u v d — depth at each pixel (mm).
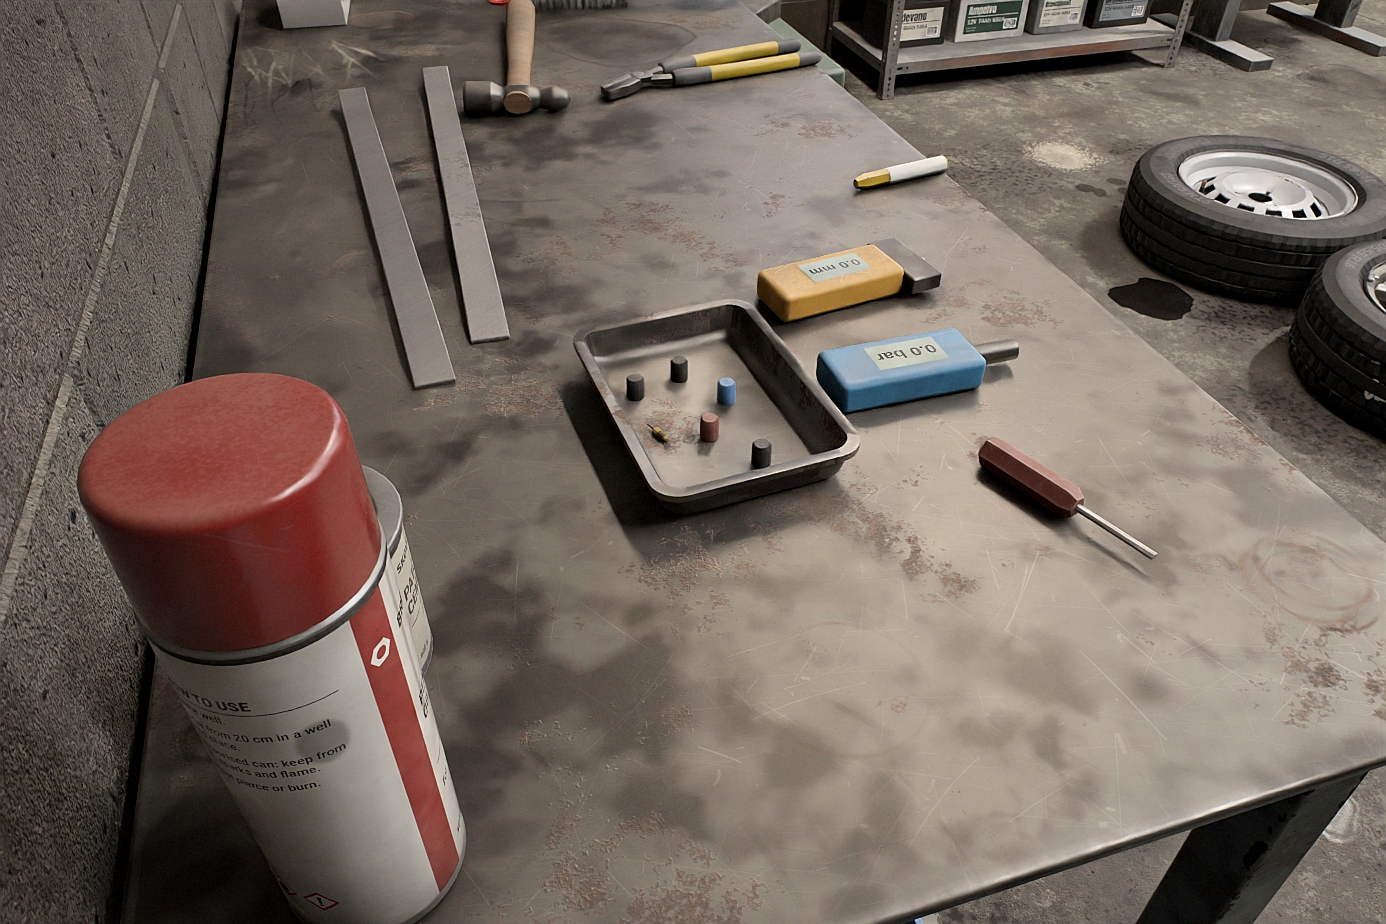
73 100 525
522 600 474
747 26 1159
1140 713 426
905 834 383
